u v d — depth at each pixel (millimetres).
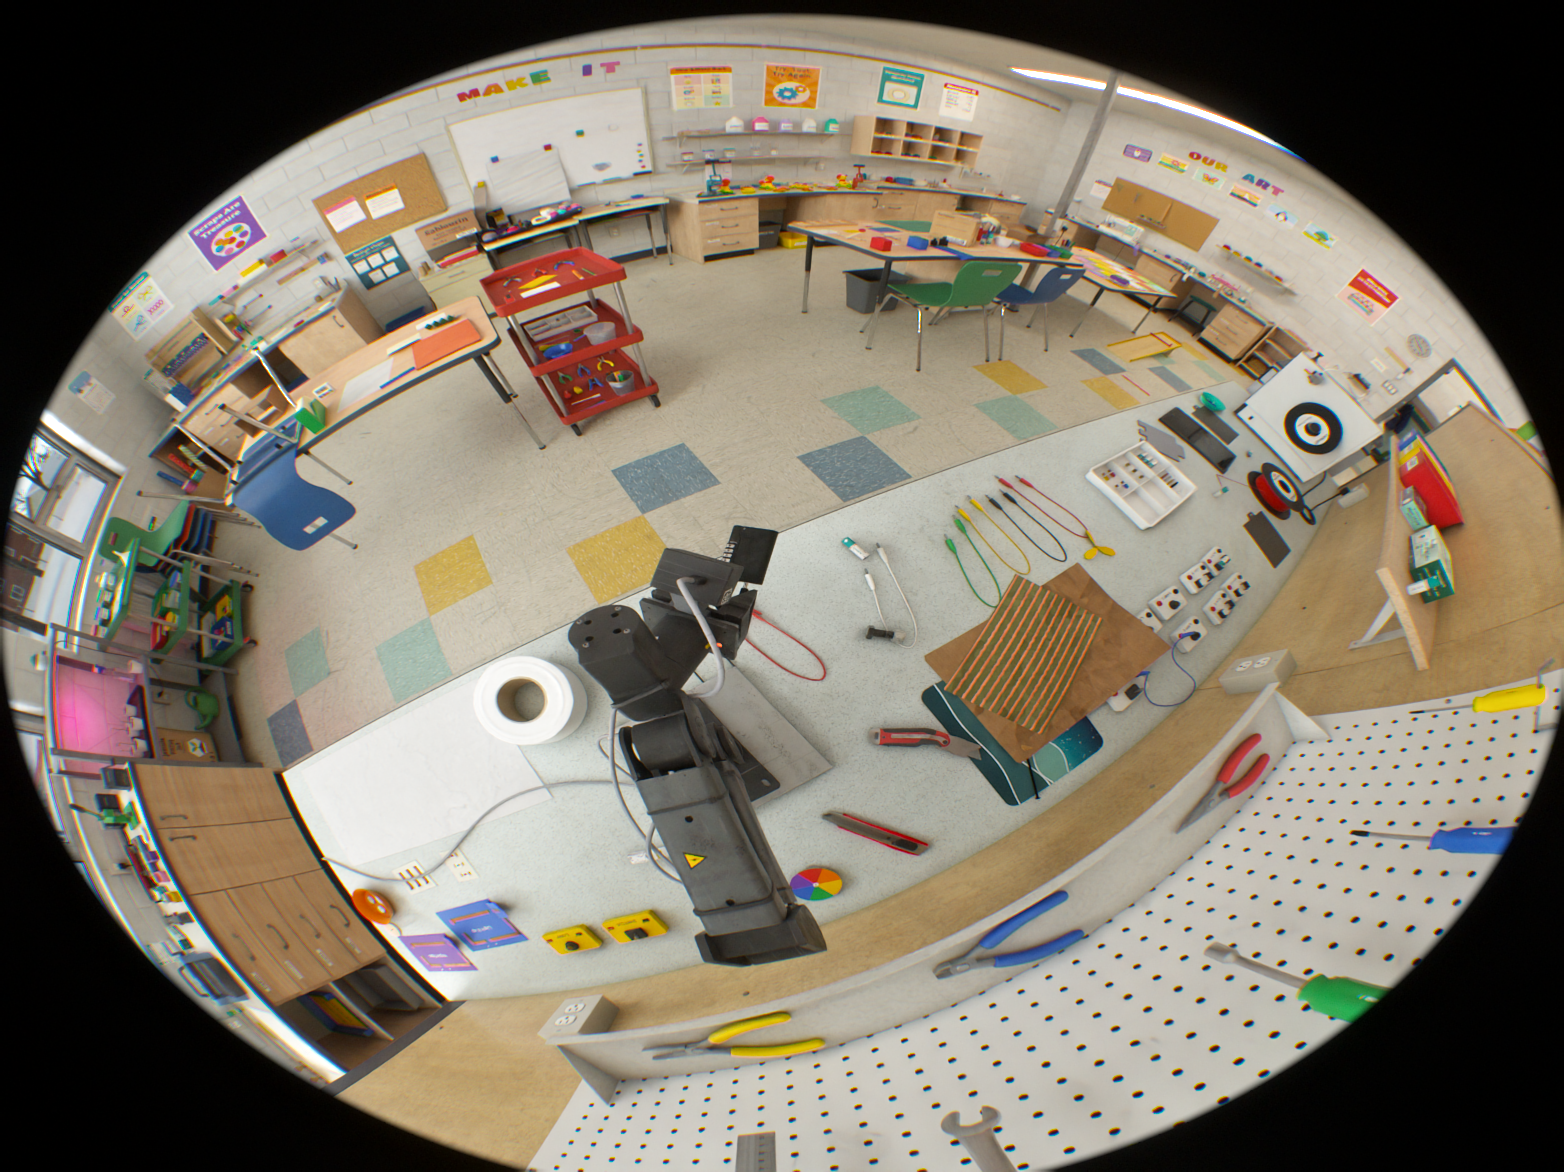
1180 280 2053
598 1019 305
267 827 828
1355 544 537
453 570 1493
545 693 573
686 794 321
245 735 1179
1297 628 524
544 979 438
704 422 1741
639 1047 182
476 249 1518
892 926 436
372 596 1448
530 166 1072
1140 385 2040
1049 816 552
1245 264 1459
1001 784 590
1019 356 2025
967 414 1807
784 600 683
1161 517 732
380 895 459
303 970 394
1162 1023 82
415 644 1389
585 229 1735
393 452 1715
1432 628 189
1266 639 591
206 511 1158
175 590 950
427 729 592
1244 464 864
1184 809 269
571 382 1706
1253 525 783
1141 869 251
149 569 852
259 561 1496
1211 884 200
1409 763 118
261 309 961
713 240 2150
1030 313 2270
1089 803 520
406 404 1850
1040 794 585
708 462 1665
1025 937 234
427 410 1818
